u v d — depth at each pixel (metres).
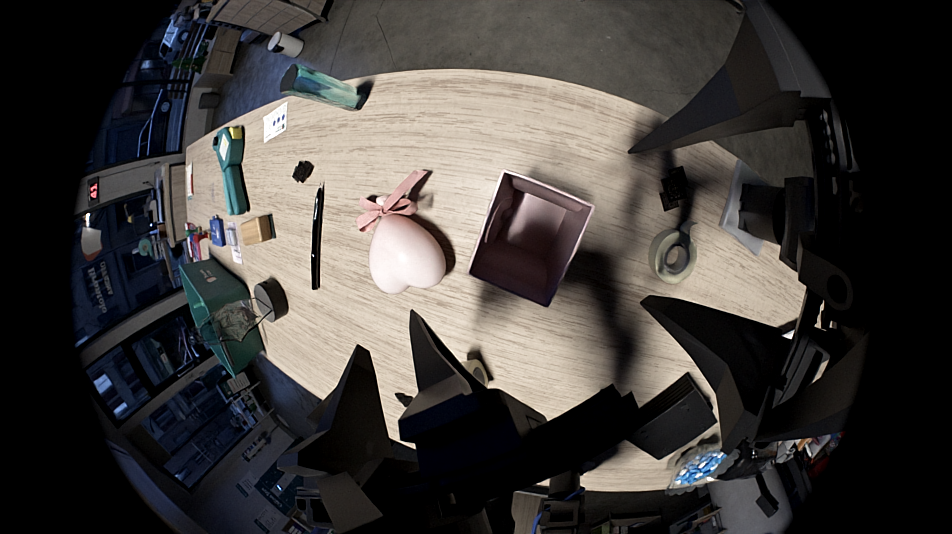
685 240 0.178
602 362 0.266
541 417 0.077
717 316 0.073
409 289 0.302
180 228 0.946
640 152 0.079
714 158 0.152
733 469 0.181
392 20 0.880
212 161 0.366
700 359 0.066
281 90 0.136
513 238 0.235
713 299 0.199
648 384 0.258
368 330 0.350
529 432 0.053
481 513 0.054
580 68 0.805
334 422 0.087
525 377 0.302
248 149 0.310
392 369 0.366
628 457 0.315
